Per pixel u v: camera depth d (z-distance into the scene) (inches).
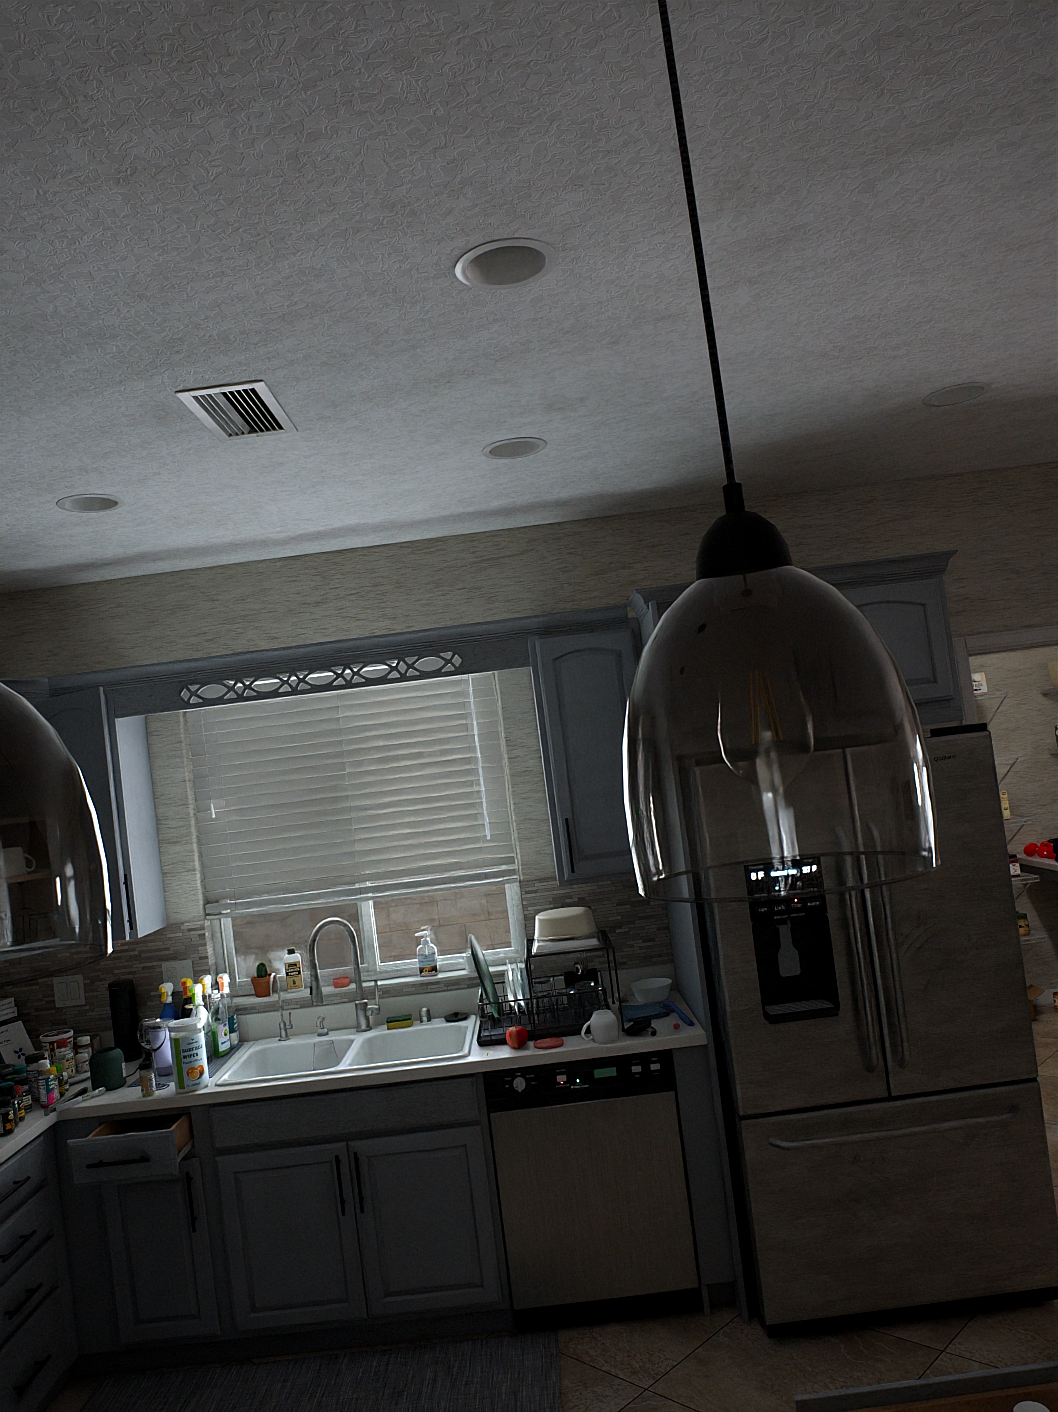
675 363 98.62
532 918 155.52
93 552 141.74
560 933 139.32
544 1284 128.81
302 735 158.40
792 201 70.76
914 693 131.86
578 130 59.74
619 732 144.21
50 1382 120.59
